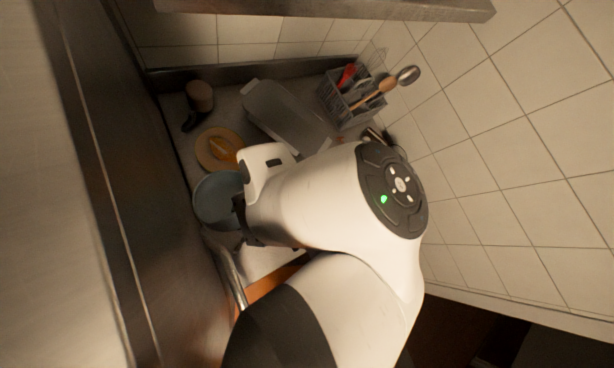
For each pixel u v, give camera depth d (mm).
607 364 1458
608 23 442
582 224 565
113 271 102
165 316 142
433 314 1866
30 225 93
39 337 84
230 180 450
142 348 102
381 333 132
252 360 109
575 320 632
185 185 594
